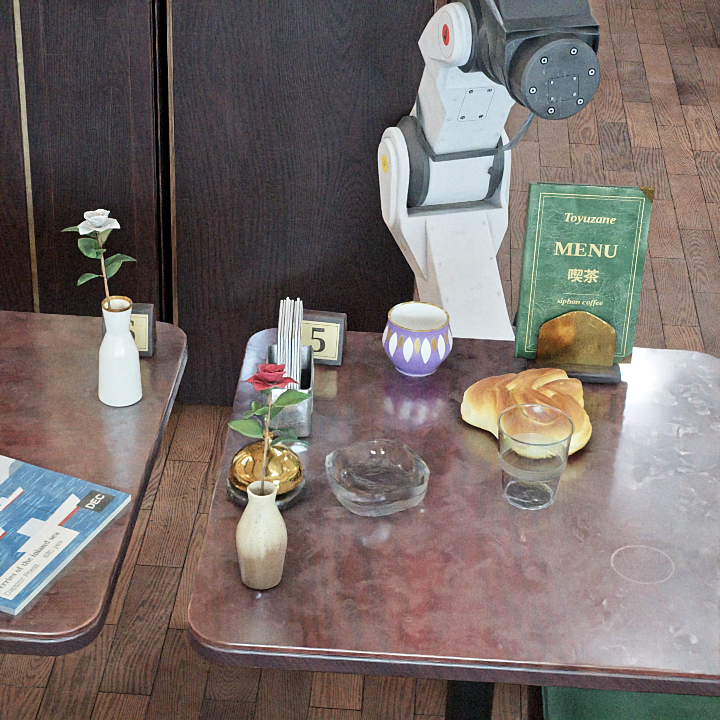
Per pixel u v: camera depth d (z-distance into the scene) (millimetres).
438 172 2677
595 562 1722
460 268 2715
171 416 3117
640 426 1944
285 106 2850
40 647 1606
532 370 1969
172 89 2848
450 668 1596
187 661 2541
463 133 2624
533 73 2256
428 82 2634
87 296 3024
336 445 1888
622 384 2022
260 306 3042
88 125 2861
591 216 1941
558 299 1995
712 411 1978
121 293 3016
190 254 3000
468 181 2707
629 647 1610
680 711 1882
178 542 2791
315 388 1989
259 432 1626
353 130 2864
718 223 3898
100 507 1760
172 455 3008
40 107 2847
